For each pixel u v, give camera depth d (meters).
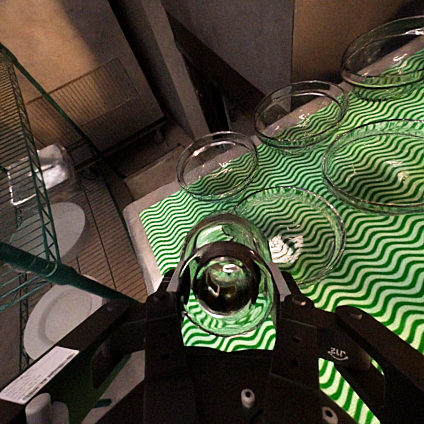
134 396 0.075
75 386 0.090
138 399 0.074
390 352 0.088
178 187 0.494
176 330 0.089
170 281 0.133
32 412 0.073
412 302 0.301
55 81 1.471
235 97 0.929
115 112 1.703
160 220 0.460
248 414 0.070
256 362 0.084
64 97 1.533
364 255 0.337
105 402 1.106
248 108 0.868
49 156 1.372
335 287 0.325
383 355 0.087
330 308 0.315
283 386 0.067
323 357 0.109
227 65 0.859
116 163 2.073
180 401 0.064
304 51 0.539
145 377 0.073
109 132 1.726
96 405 1.059
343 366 0.107
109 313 0.109
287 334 0.087
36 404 0.075
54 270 0.465
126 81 1.600
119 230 1.676
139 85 1.665
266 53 0.611
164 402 0.064
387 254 0.332
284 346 0.082
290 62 0.547
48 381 0.081
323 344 0.107
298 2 0.471
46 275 0.463
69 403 0.088
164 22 1.298
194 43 1.064
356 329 0.098
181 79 1.501
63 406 0.082
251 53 0.673
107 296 0.596
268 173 0.450
